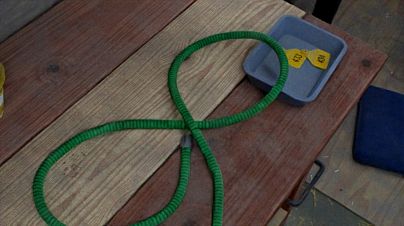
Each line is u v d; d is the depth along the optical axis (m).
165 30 1.328
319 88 1.231
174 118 1.183
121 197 1.060
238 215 1.071
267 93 1.257
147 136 1.147
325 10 2.401
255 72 1.283
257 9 1.414
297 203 1.220
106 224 1.036
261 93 1.255
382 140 2.354
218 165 1.112
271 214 1.083
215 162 1.111
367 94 2.493
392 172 2.334
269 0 1.439
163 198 1.070
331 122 1.234
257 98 1.245
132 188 1.074
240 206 1.083
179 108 1.164
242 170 1.131
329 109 1.255
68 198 1.044
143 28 1.322
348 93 1.290
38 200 1.015
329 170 2.298
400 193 2.279
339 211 2.203
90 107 1.170
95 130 1.119
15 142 1.098
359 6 2.920
